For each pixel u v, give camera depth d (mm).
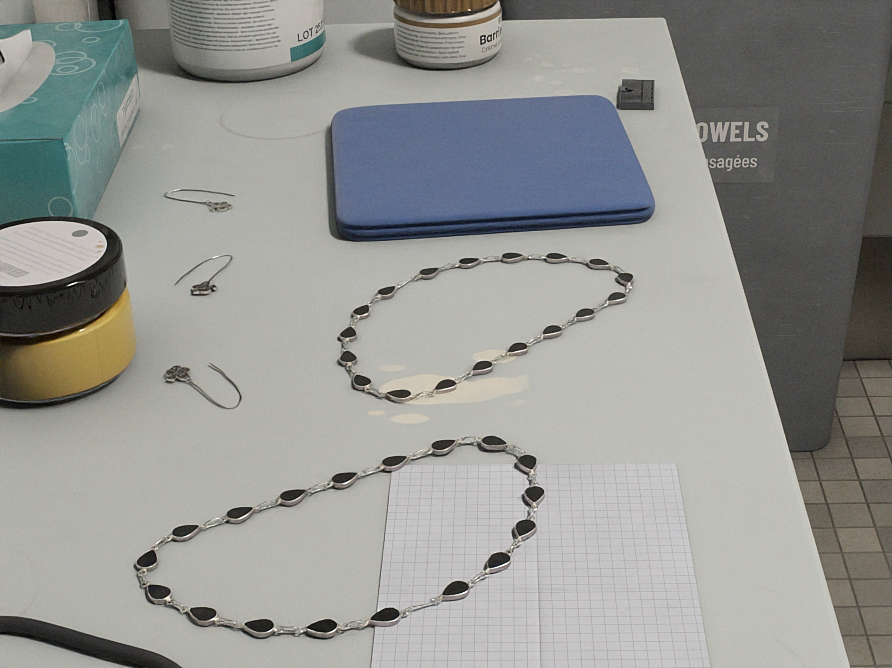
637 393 754
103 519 678
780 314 2016
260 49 1131
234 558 652
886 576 1891
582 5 1809
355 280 866
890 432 2164
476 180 946
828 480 2071
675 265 870
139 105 1098
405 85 1130
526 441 721
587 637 600
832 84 1850
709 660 587
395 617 610
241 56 1131
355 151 995
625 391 756
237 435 733
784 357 2050
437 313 830
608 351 790
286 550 655
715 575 631
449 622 610
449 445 714
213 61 1136
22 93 955
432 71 1153
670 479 690
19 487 702
